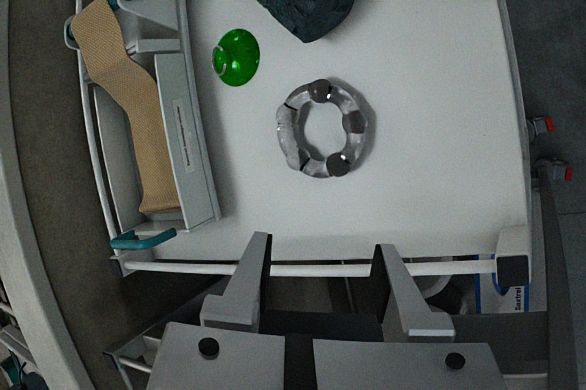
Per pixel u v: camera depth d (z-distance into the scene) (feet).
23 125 1.258
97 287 1.605
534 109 3.509
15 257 1.209
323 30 1.052
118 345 1.378
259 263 0.521
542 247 2.952
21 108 1.242
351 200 1.213
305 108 1.185
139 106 1.286
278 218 1.313
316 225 1.273
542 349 1.163
